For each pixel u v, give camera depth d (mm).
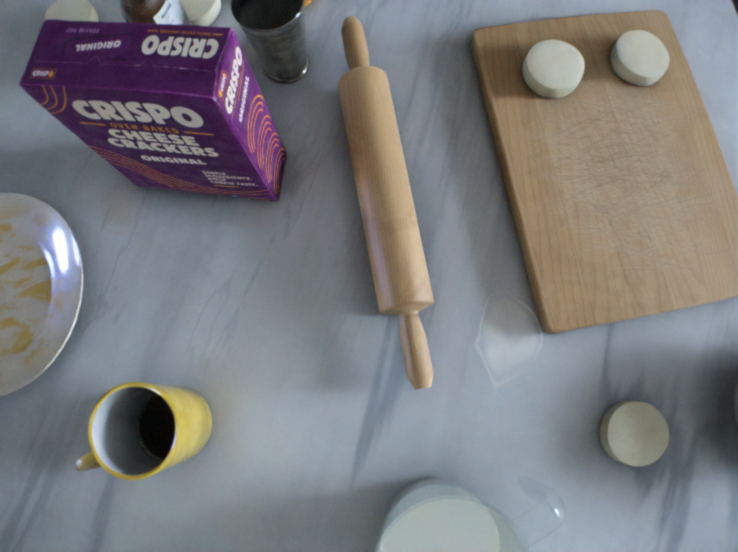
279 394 522
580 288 522
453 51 604
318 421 516
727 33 614
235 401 521
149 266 550
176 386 492
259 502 500
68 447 510
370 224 512
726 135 583
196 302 542
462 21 613
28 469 505
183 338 534
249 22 542
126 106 381
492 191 568
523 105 565
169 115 388
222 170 482
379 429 515
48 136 583
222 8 618
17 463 506
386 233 501
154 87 358
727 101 593
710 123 562
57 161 576
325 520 497
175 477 505
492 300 542
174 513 498
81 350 531
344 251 553
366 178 517
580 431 514
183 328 536
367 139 522
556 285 523
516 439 513
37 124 587
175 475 505
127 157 479
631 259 529
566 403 520
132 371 527
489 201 565
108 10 620
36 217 546
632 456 489
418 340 493
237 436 513
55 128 585
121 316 539
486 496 502
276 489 503
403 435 514
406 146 579
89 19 595
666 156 553
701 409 518
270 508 499
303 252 553
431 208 564
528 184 546
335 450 511
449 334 535
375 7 617
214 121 389
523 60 577
